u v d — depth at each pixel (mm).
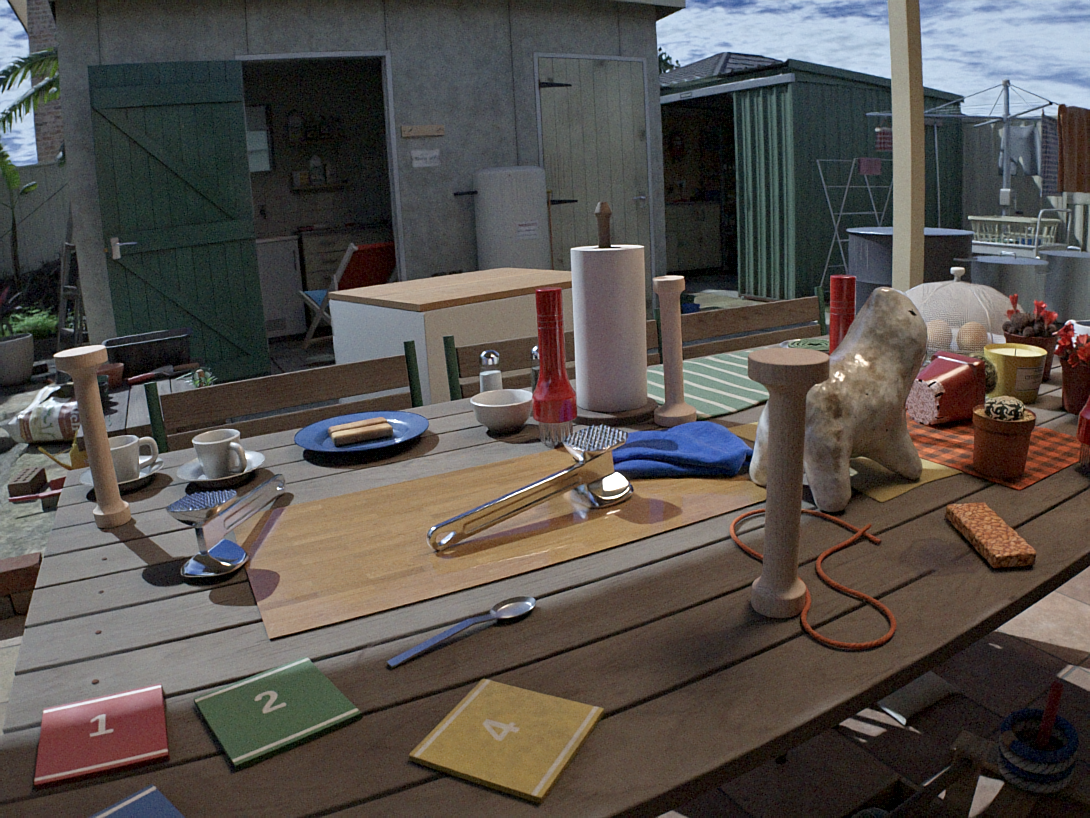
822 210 6771
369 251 5448
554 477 798
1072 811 1148
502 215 4947
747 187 7069
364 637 594
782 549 574
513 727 472
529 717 481
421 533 777
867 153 6892
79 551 761
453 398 1483
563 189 5596
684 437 929
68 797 406
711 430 959
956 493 784
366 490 902
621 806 405
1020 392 1072
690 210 9074
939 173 7440
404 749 462
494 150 5298
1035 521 697
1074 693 1465
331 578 689
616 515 794
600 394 1109
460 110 5126
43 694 510
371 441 1078
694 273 9370
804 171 6580
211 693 511
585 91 5509
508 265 5026
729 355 1484
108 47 4036
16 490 3030
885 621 562
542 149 5455
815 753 1426
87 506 889
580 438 829
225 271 4584
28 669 542
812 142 6540
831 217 6840
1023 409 799
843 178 6821
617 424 1097
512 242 4987
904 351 799
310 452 1060
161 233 4274
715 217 9262
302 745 466
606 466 836
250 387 1315
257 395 1321
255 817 401
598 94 5561
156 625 613
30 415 3777
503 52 5170
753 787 1355
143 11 4078
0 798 398
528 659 556
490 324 2306
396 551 739
